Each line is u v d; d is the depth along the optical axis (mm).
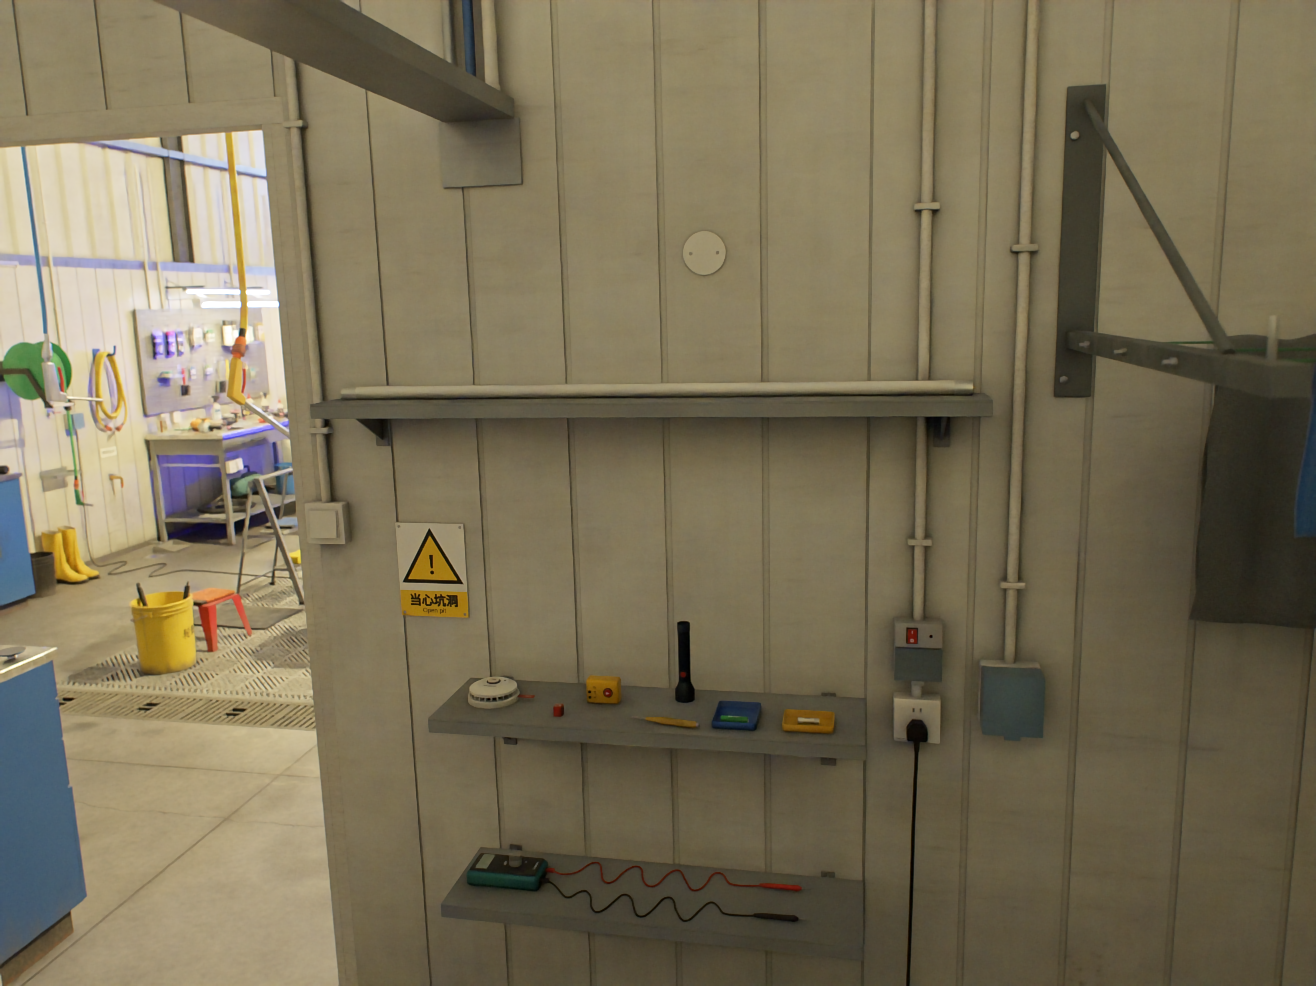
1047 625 1873
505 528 2058
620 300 1927
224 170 9349
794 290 1858
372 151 1978
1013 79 1723
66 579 7162
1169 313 1738
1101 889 1940
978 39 1723
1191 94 1673
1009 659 1876
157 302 8359
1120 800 1902
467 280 1981
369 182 1987
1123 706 1871
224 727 4591
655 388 1870
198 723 4647
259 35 1294
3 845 2818
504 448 2028
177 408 8543
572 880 2034
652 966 2168
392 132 1959
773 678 1999
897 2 1738
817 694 1986
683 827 2095
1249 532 1573
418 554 2105
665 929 1876
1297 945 1883
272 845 3560
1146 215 1306
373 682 2184
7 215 7020
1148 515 1803
